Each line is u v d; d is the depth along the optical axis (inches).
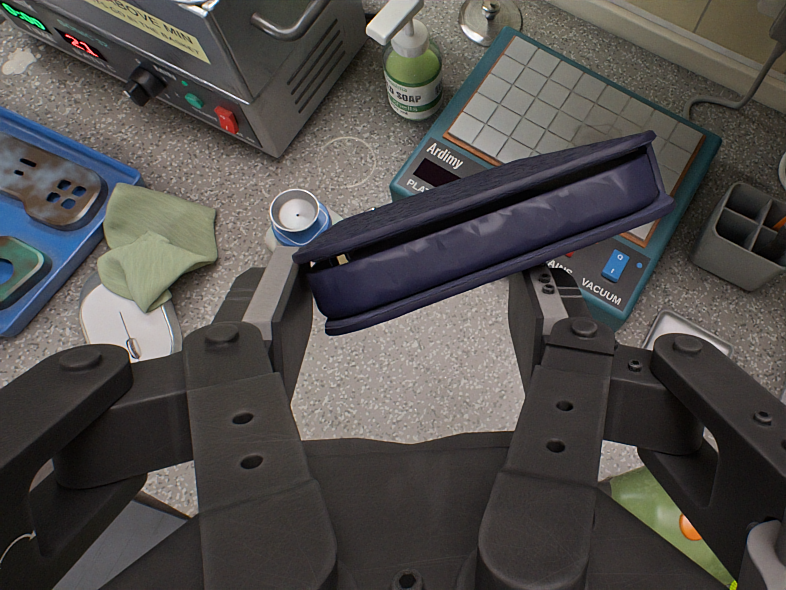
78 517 4.32
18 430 3.85
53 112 26.27
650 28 28.72
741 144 28.44
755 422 4.29
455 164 24.23
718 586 3.27
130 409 4.41
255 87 22.25
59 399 4.09
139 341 22.57
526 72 25.51
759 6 23.87
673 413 4.95
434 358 24.13
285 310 5.25
